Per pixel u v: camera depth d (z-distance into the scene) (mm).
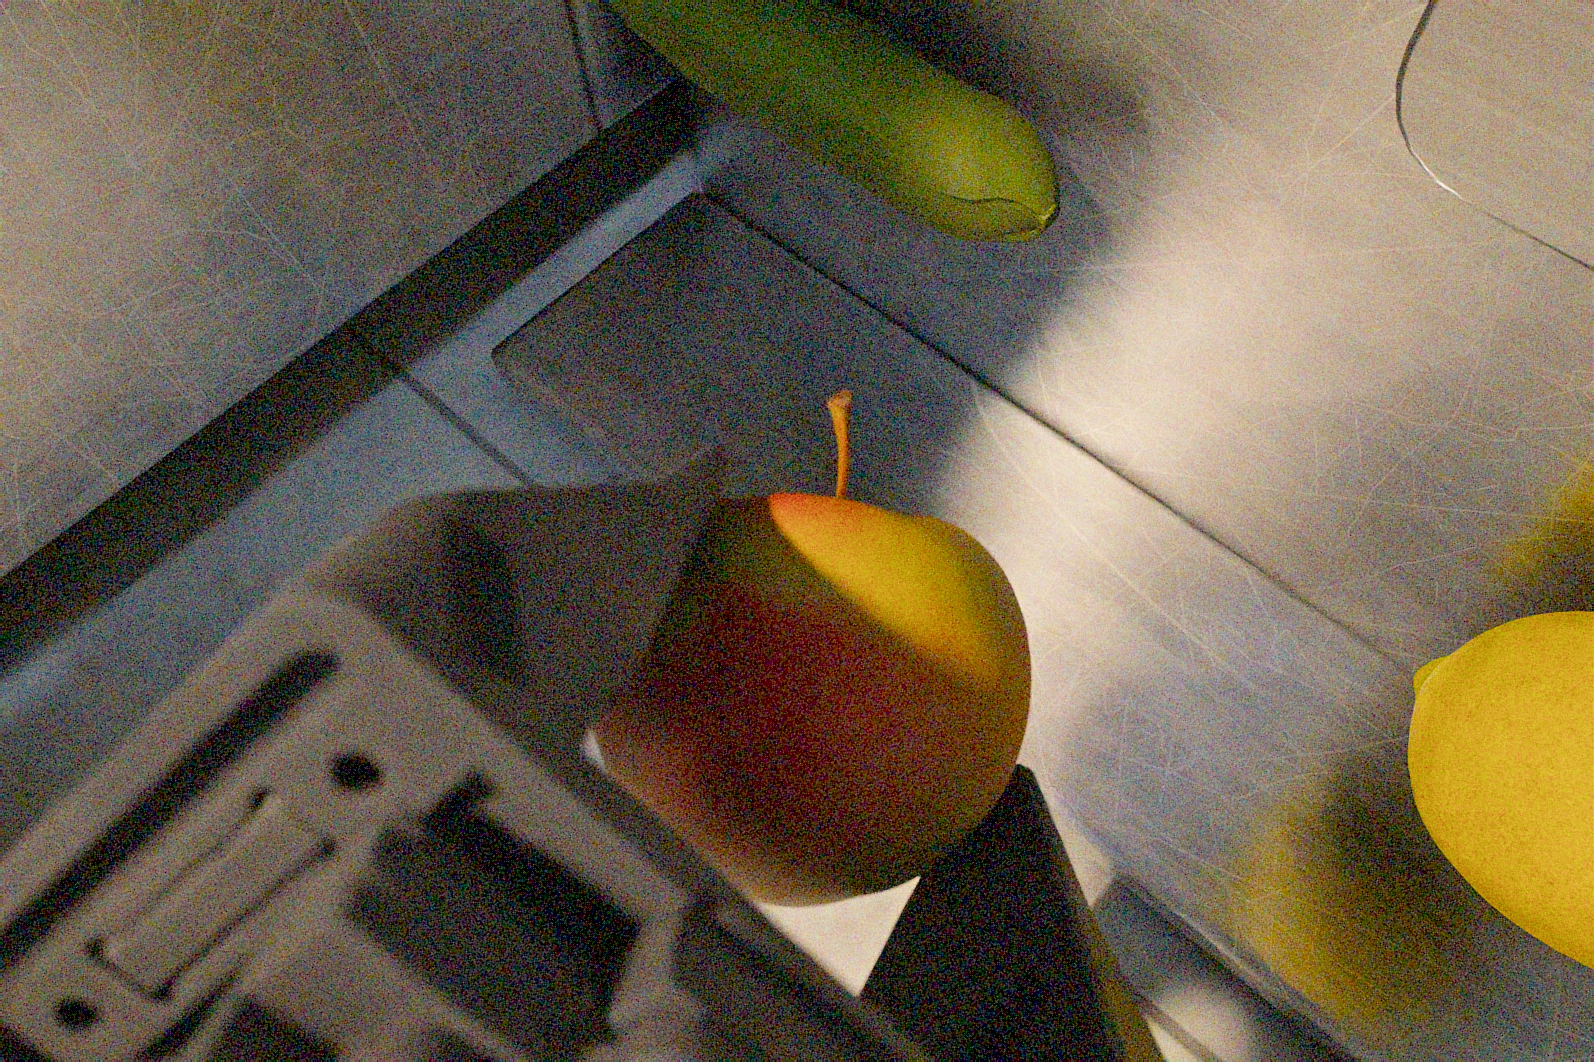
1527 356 224
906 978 148
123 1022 77
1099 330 311
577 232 425
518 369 374
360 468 378
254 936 74
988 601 144
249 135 288
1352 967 282
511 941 67
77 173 261
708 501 130
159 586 358
